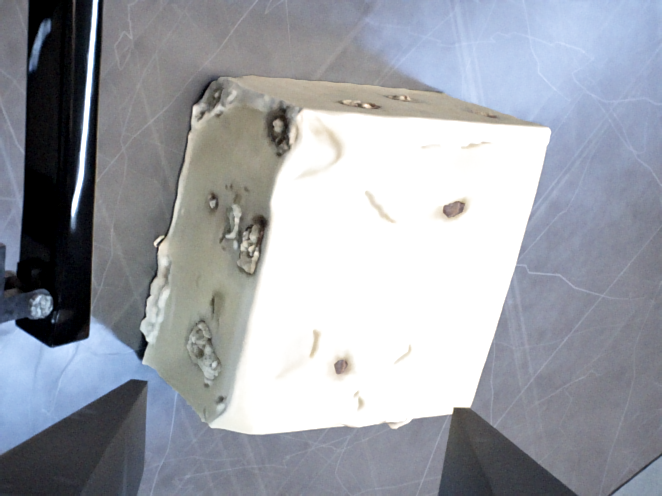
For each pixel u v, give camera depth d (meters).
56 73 0.104
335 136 0.147
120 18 0.151
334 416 0.166
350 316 0.160
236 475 0.187
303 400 0.161
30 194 0.109
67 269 0.109
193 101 0.160
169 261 0.165
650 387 0.238
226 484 0.187
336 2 0.167
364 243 0.157
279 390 0.159
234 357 0.155
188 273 0.162
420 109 0.164
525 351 0.214
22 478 0.108
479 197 0.165
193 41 0.157
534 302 0.211
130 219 0.161
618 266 0.220
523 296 0.209
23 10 0.144
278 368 0.157
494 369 0.211
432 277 0.166
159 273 0.166
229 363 0.156
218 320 0.157
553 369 0.220
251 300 0.152
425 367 0.171
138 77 0.155
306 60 0.168
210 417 0.159
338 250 0.156
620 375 0.231
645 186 0.216
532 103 0.194
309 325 0.157
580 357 0.223
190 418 0.179
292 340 0.157
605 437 0.236
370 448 0.201
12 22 0.144
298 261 0.153
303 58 0.168
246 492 0.190
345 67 0.172
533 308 0.211
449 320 0.170
